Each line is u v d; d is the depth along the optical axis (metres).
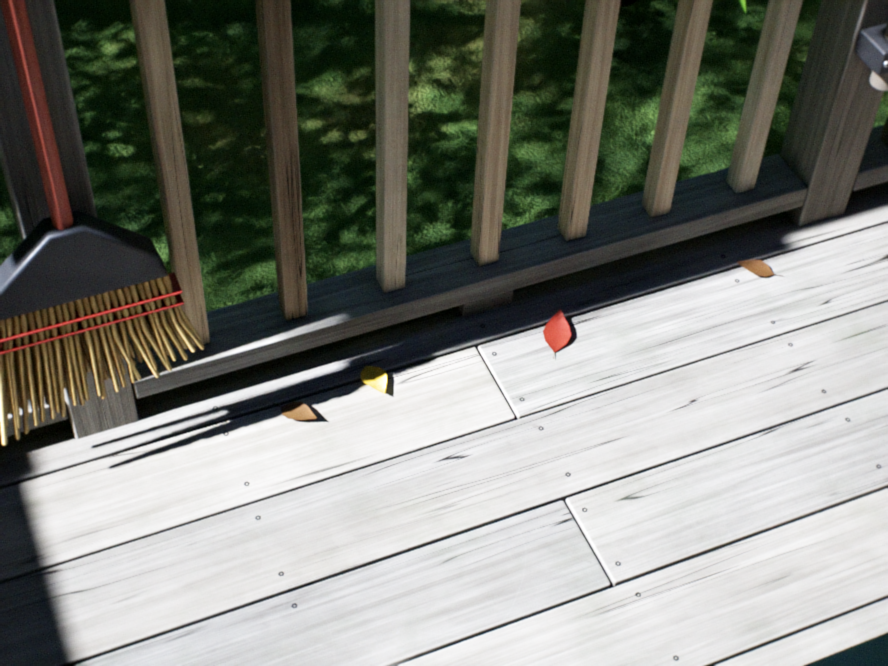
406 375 2.056
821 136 2.152
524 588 1.828
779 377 2.074
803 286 2.197
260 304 2.024
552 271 2.114
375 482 1.929
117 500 1.898
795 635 1.794
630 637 1.786
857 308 2.172
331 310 2.021
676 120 2.027
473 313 2.134
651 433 1.999
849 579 1.852
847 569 1.862
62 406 1.802
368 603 1.807
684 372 2.074
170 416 1.993
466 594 1.820
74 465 1.940
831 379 2.074
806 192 2.226
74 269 1.654
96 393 1.912
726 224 2.202
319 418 1.999
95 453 1.947
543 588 1.829
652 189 2.131
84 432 1.958
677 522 1.901
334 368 2.060
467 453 1.966
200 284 1.884
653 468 1.970
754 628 1.800
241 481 1.925
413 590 1.821
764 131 2.123
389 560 1.849
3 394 1.751
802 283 2.201
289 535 1.869
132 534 1.864
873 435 2.008
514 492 1.925
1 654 1.744
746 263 2.213
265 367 2.057
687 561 1.863
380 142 1.850
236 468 1.938
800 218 2.271
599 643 1.779
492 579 1.835
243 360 1.982
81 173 1.642
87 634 1.765
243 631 1.775
